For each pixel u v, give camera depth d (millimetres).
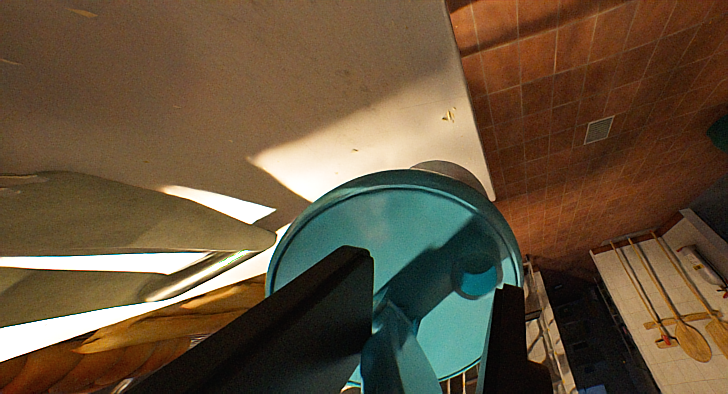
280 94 157
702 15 1109
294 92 157
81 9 127
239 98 156
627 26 1044
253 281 614
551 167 1702
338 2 129
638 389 5010
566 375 2707
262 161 190
